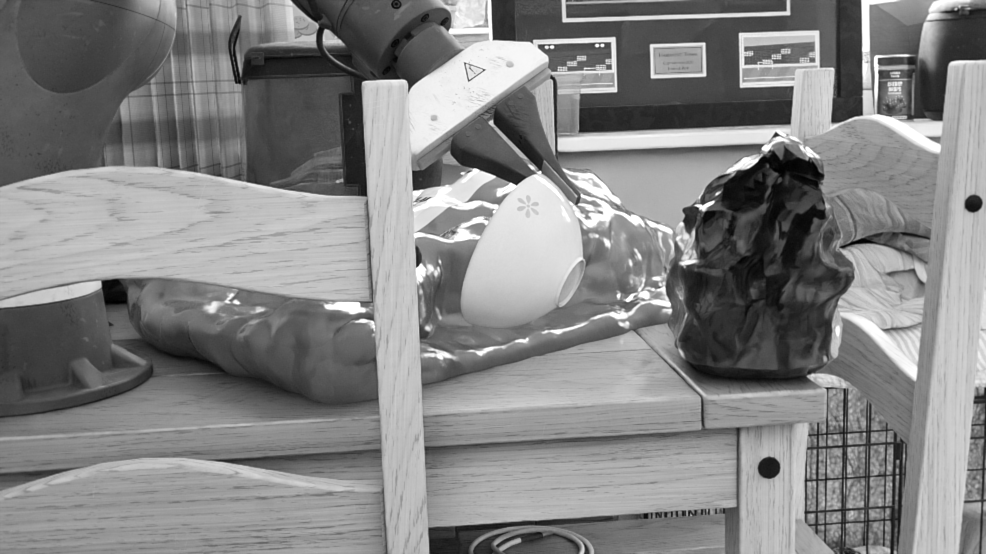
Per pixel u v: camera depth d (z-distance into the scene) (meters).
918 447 1.003
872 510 2.134
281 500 0.799
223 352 0.971
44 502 0.785
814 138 1.281
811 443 2.101
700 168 2.024
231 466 0.802
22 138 0.879
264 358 0.917
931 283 0.987
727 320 0.883
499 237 0.814
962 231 0.963
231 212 0.749
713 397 0.874
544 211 0.829
